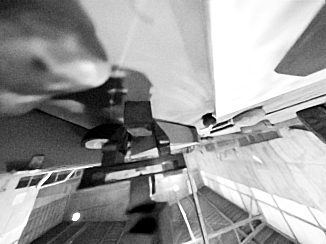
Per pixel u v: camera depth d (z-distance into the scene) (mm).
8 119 91
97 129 158
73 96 110
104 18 55
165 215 80
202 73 113
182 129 305
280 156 2204
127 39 67
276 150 2272
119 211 5710
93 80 58
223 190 4772
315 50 80
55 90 57
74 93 106
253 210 3194
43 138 119
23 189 2564
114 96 124
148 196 92
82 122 175
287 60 88
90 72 52
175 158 118
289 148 2011
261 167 2652
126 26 60
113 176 6552
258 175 2740
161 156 116
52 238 3996
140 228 68
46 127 124
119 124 217
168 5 55
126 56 79
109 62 59
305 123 448
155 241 61
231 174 3885
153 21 60
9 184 2326
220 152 3941
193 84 130
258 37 69
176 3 54
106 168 97
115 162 102
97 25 57
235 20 57
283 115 513
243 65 93
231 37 66
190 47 81
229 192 4297
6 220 2192
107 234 4499
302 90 216
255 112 274
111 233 4596
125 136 149
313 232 1865
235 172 3636
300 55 83
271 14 56
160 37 70
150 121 128
